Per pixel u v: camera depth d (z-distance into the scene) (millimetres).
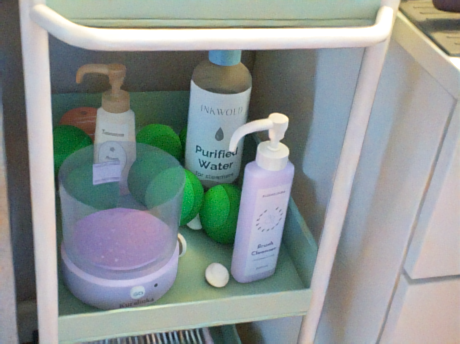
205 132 805
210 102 782
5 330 983
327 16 551
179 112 1008
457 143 555
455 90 531
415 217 617
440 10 570
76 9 497
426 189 601
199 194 776
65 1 492
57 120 966
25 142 1026
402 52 621
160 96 986
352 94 719
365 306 718
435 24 582
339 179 648
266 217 721
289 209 800
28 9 484
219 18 529
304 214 863
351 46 512
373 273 697
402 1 620
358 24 562
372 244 695
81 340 681
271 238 742
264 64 975
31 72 510
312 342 766
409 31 589
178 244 745
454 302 667
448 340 698
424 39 569
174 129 1011
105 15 505
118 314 674
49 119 538
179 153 888
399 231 643
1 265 918
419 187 606
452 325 686
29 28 492
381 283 682
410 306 654
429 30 572
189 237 819
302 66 843
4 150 832
